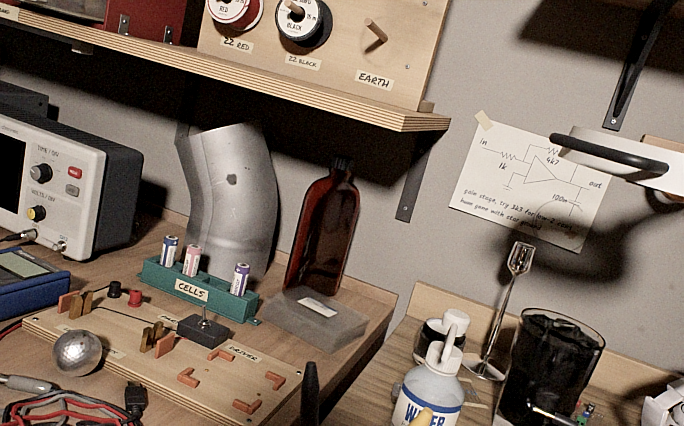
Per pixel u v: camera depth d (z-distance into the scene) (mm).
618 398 789
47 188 753
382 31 685
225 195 803
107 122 1056
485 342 848
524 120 811
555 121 798
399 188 887
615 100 764
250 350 641
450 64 834
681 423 622
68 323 600
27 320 587
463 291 877
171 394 536
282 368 621
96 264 781
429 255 886
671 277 777
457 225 865
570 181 800
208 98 977
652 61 748
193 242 832
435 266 886
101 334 596
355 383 653
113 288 674
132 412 502
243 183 806
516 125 816
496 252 851
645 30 741
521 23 794
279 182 955
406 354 756
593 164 414
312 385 355
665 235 772
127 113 1038
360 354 768
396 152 880
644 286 790
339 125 905
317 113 915
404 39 706
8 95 942
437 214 873
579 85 781
